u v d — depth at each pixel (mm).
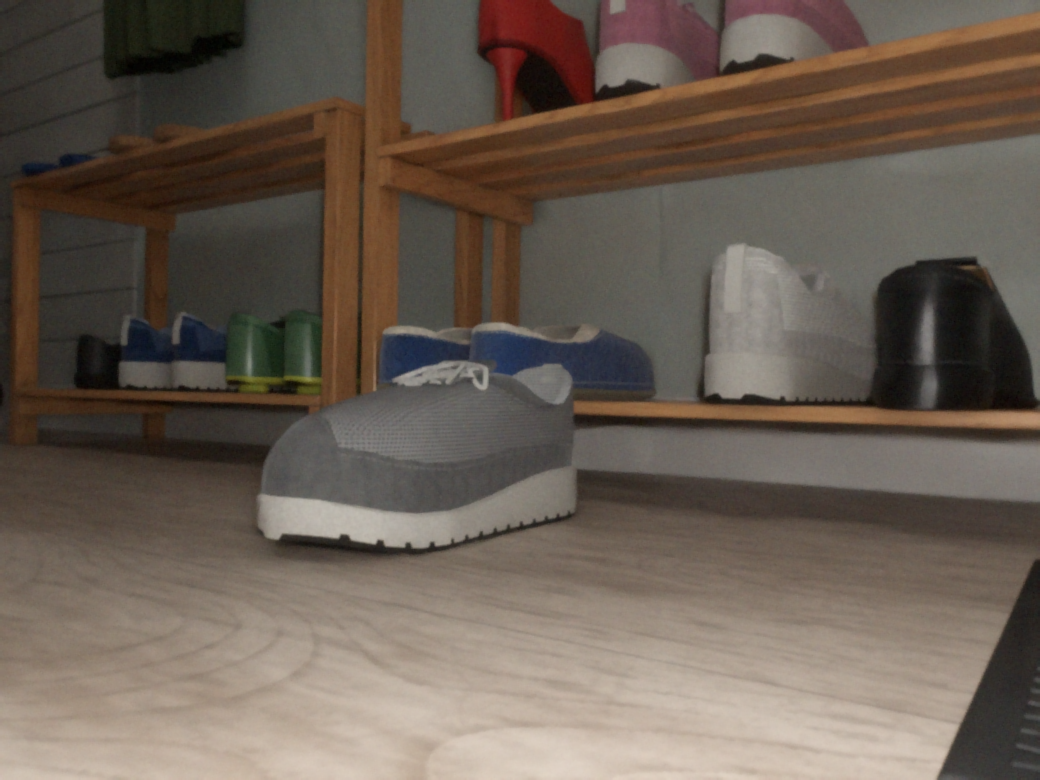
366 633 353
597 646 340
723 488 921
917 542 597
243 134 1086
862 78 680
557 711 270
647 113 774
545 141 899
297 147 1141
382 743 243
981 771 222
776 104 760
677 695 286
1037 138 843
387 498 509
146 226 1559
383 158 932
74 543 541
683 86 730
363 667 310
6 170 2028
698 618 385
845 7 764
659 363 1072
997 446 848
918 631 369
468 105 1250
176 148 1155
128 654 320
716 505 778
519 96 1145
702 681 300
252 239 1525
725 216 1025
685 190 1055
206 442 1536
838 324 753
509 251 1132
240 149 1186
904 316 603
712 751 242
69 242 1862
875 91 713
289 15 1475
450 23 1271
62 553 509
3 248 2032
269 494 503
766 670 314
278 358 1099
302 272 1449
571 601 412
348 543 497
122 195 1486
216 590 423
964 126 809
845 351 768
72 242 1855
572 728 257
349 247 990
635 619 381
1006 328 679
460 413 562
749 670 313
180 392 1135
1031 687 282
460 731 253
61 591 416
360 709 269
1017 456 838
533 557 520
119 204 1513
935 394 588
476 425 567
